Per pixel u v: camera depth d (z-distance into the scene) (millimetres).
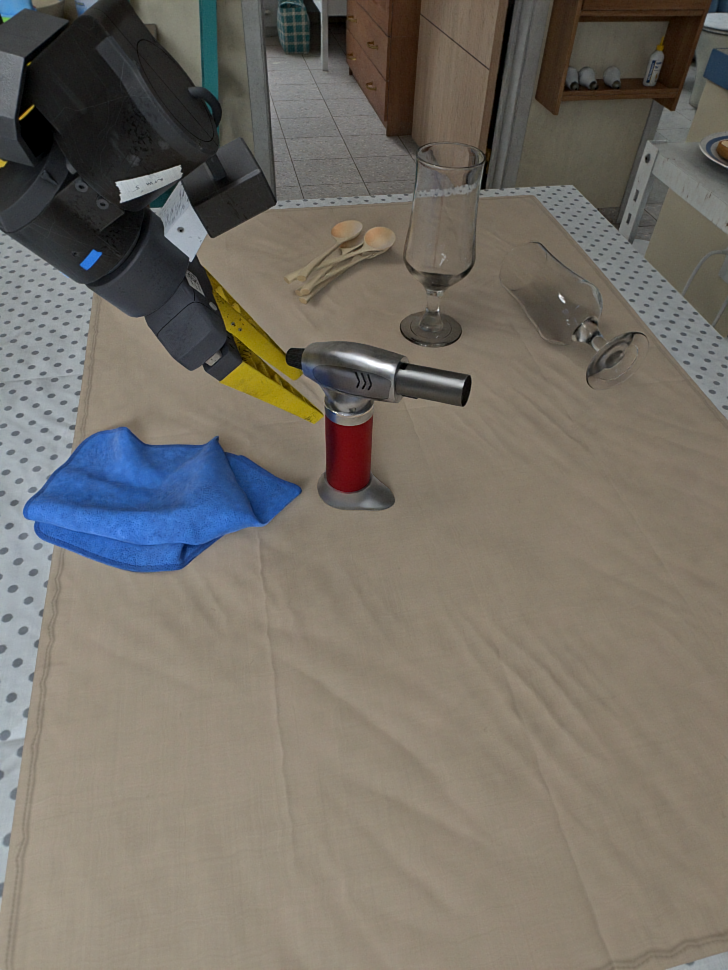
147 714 432
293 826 388
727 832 393
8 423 623
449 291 811
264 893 364
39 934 348
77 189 305
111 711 433
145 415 635
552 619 492
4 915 353
